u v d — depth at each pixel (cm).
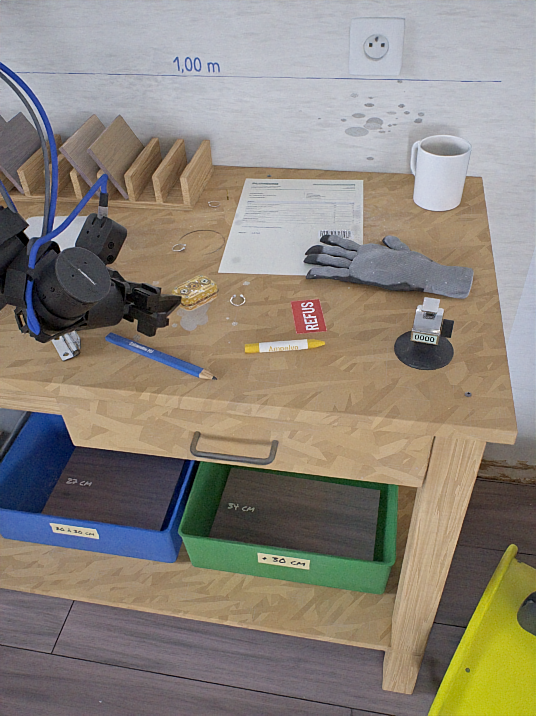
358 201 105.5
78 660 134.3
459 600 140.5
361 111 106.7
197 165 106.4
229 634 137.0
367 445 75.4
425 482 80.6
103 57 108.5
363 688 127.7
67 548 131.7
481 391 71.9
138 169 106.0
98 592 124.1
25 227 66.1
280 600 121.3
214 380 75.1
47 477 145.2
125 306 74.0
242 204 106.4
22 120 114.2
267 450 79.5
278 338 80.3
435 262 89.4
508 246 118.7
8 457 134.4
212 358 78.0
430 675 129.0
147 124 115.3
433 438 75.5
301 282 89.1
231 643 135.6
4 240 64.0
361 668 130.6
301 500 136.5
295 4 97.6
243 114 110.8
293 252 94.9
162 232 100.8
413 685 123.1
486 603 97.6
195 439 78.4
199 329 82.3
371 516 132.8
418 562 93.3
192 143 116.2
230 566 123.7
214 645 135.4
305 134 111.2
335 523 131.9
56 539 129.2
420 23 96.2
